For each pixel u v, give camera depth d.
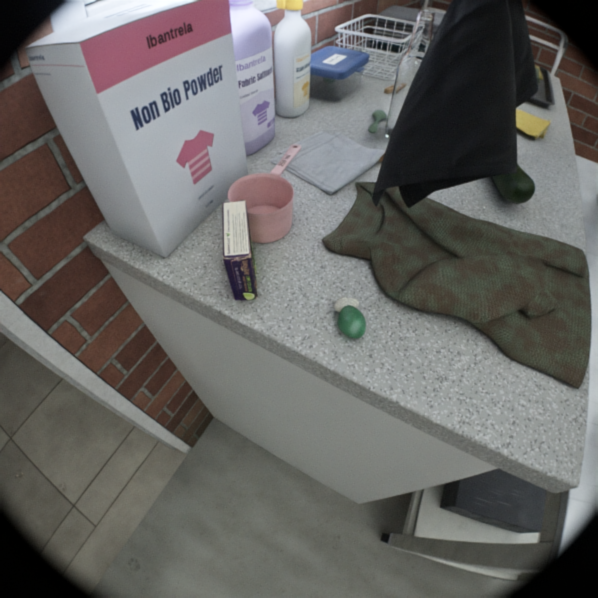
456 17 0.211
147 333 0.637
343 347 0.330
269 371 0.436
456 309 0.335
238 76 0.436
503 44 0.199
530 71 0.232
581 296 0.362
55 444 1.070
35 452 1.046
